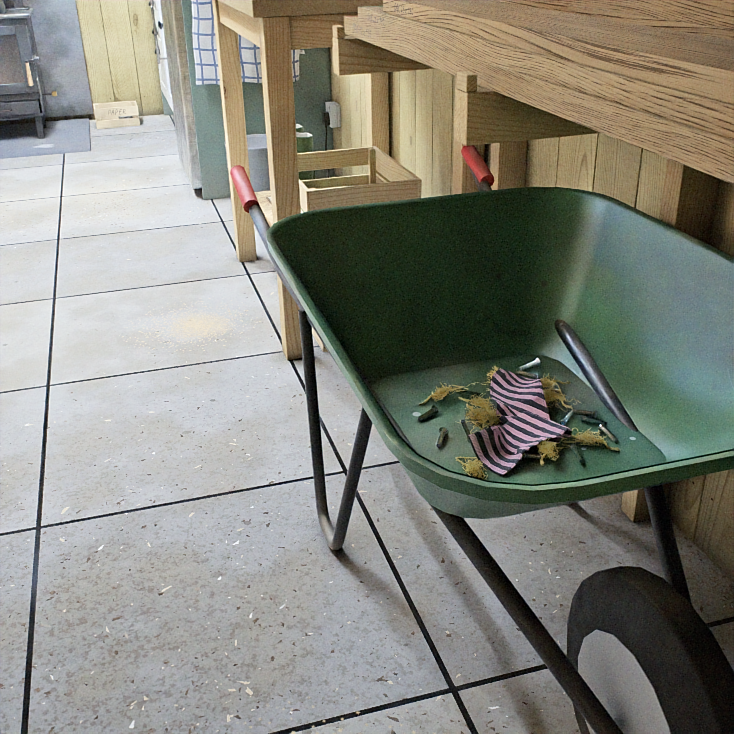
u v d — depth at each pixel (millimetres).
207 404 2056
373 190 2191
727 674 879
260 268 2866
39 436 1945
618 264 1417
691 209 1352
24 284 2790
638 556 1529
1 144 4602
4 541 1612
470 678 1292
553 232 1535
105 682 1303
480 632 1375
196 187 3599
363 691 1275
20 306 2626
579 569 1502
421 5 1362
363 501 1695
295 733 1212
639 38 921
